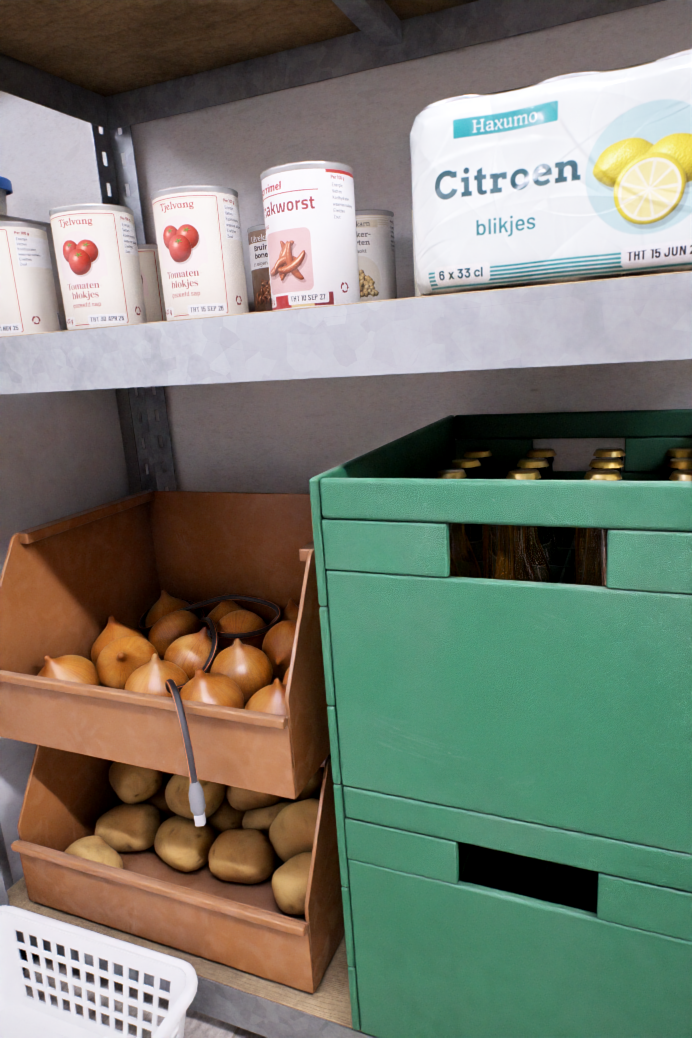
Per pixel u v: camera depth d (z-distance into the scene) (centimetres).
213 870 78.8
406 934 56.6
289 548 89.1
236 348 49.9
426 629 48.9
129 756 67.2
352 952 59.5
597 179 40.8
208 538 93.6
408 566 48.2
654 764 45.0
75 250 62.7
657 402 77.3
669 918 47.3
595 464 68.9
